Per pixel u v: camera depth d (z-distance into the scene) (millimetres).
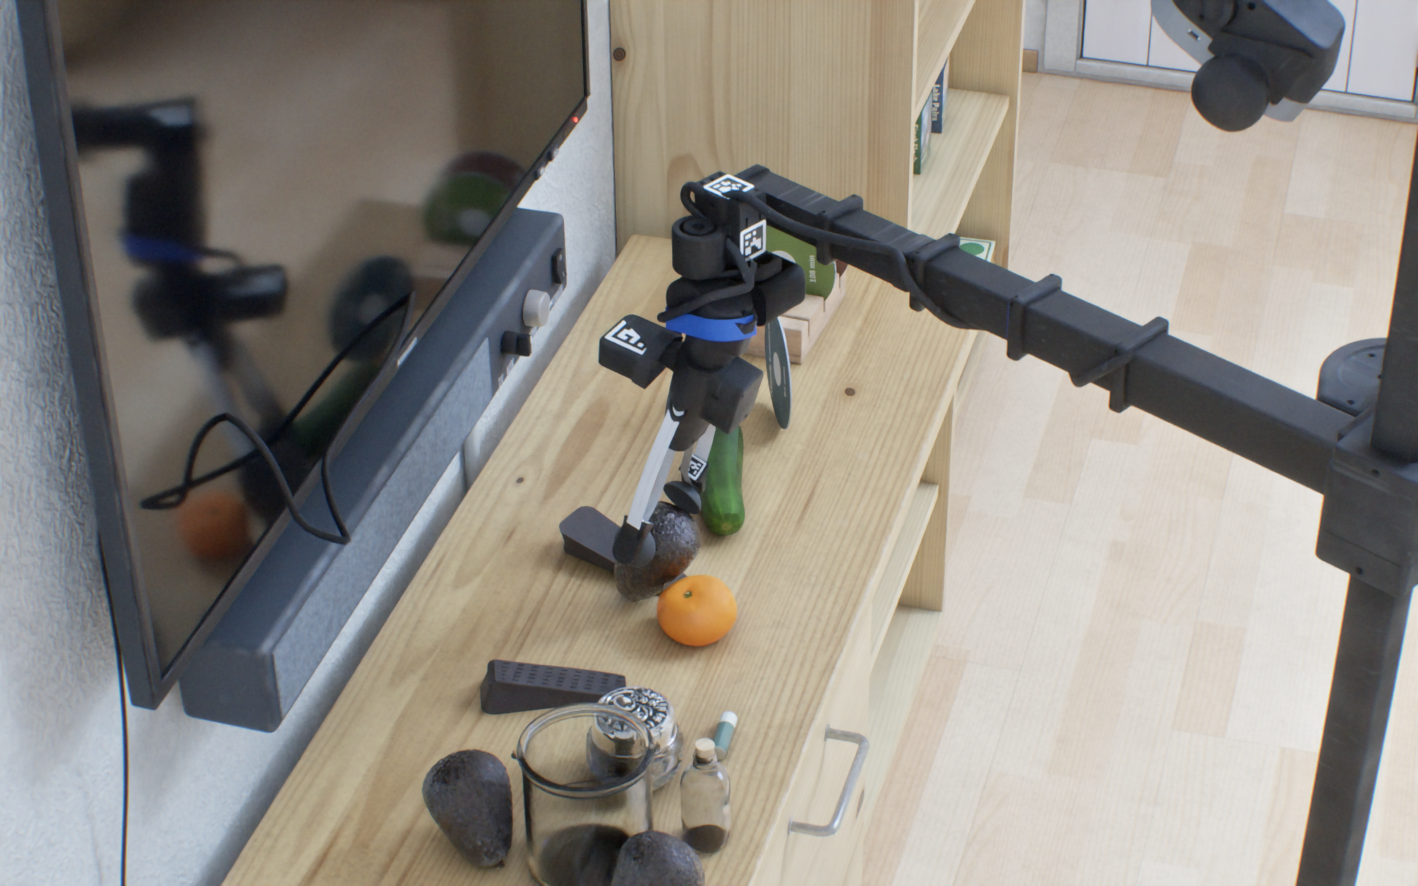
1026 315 1977
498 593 2368
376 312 2094
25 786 1776
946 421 2906
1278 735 2997
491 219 2332
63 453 1765
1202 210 4041
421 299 2190
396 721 2217
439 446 2226
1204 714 3030
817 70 2793
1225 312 3785
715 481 2442
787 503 2484
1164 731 3006
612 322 2758
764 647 2302
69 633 1812
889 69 2768
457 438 2268
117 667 1820
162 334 1720
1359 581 1803
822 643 2306
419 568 2510
